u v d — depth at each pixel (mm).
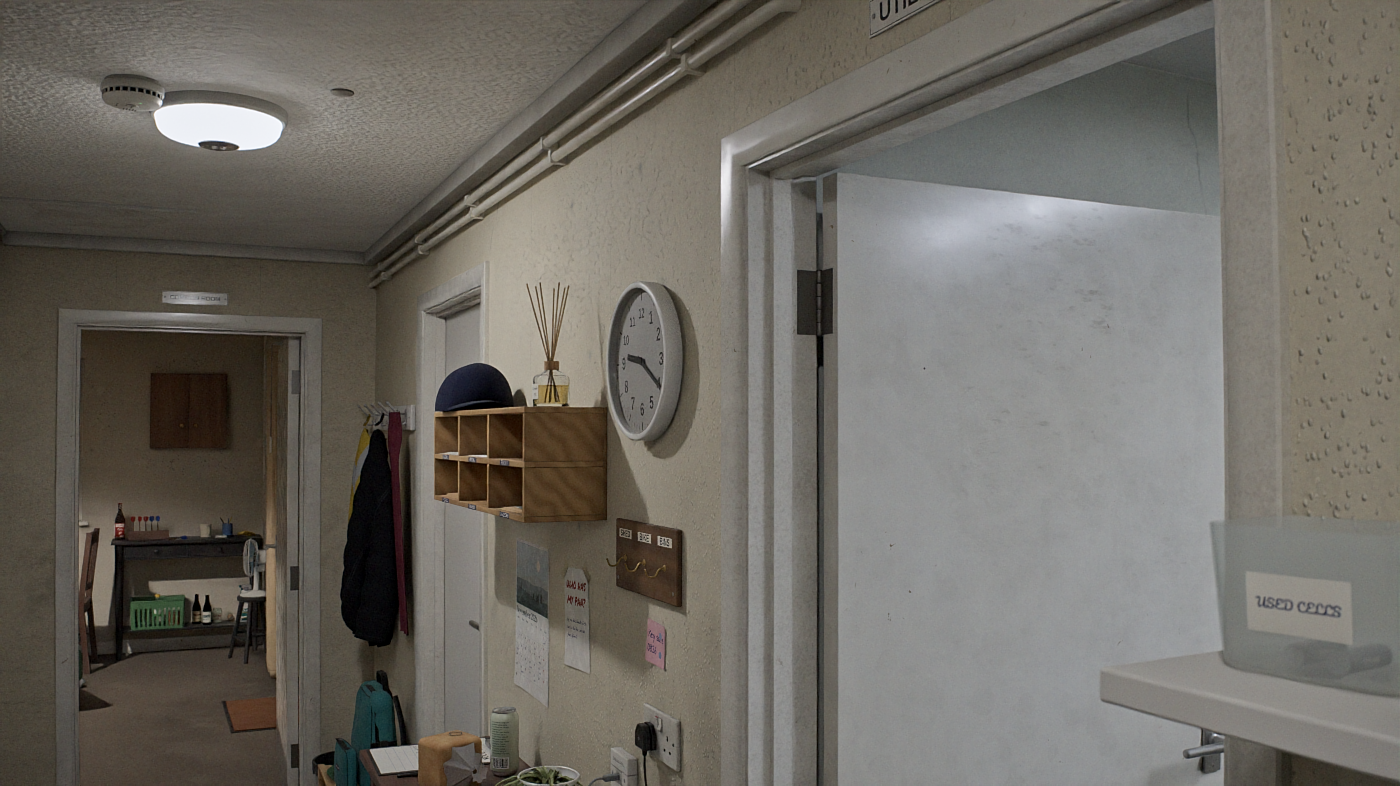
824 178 1733
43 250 4121
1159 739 1937
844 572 1686
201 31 2023
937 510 1757
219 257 4395
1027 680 1822
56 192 3387
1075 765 1859
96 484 7789
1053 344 1860
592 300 2298
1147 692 654
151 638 7917
